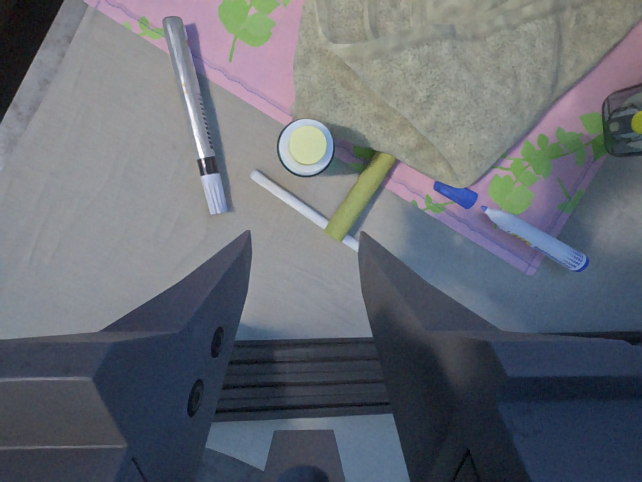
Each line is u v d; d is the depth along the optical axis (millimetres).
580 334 316
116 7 253
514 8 231
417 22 236
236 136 272
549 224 307
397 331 90
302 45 241
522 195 301
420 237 297
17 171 260
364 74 223
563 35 250
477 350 56
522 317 316
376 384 287
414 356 81
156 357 64
